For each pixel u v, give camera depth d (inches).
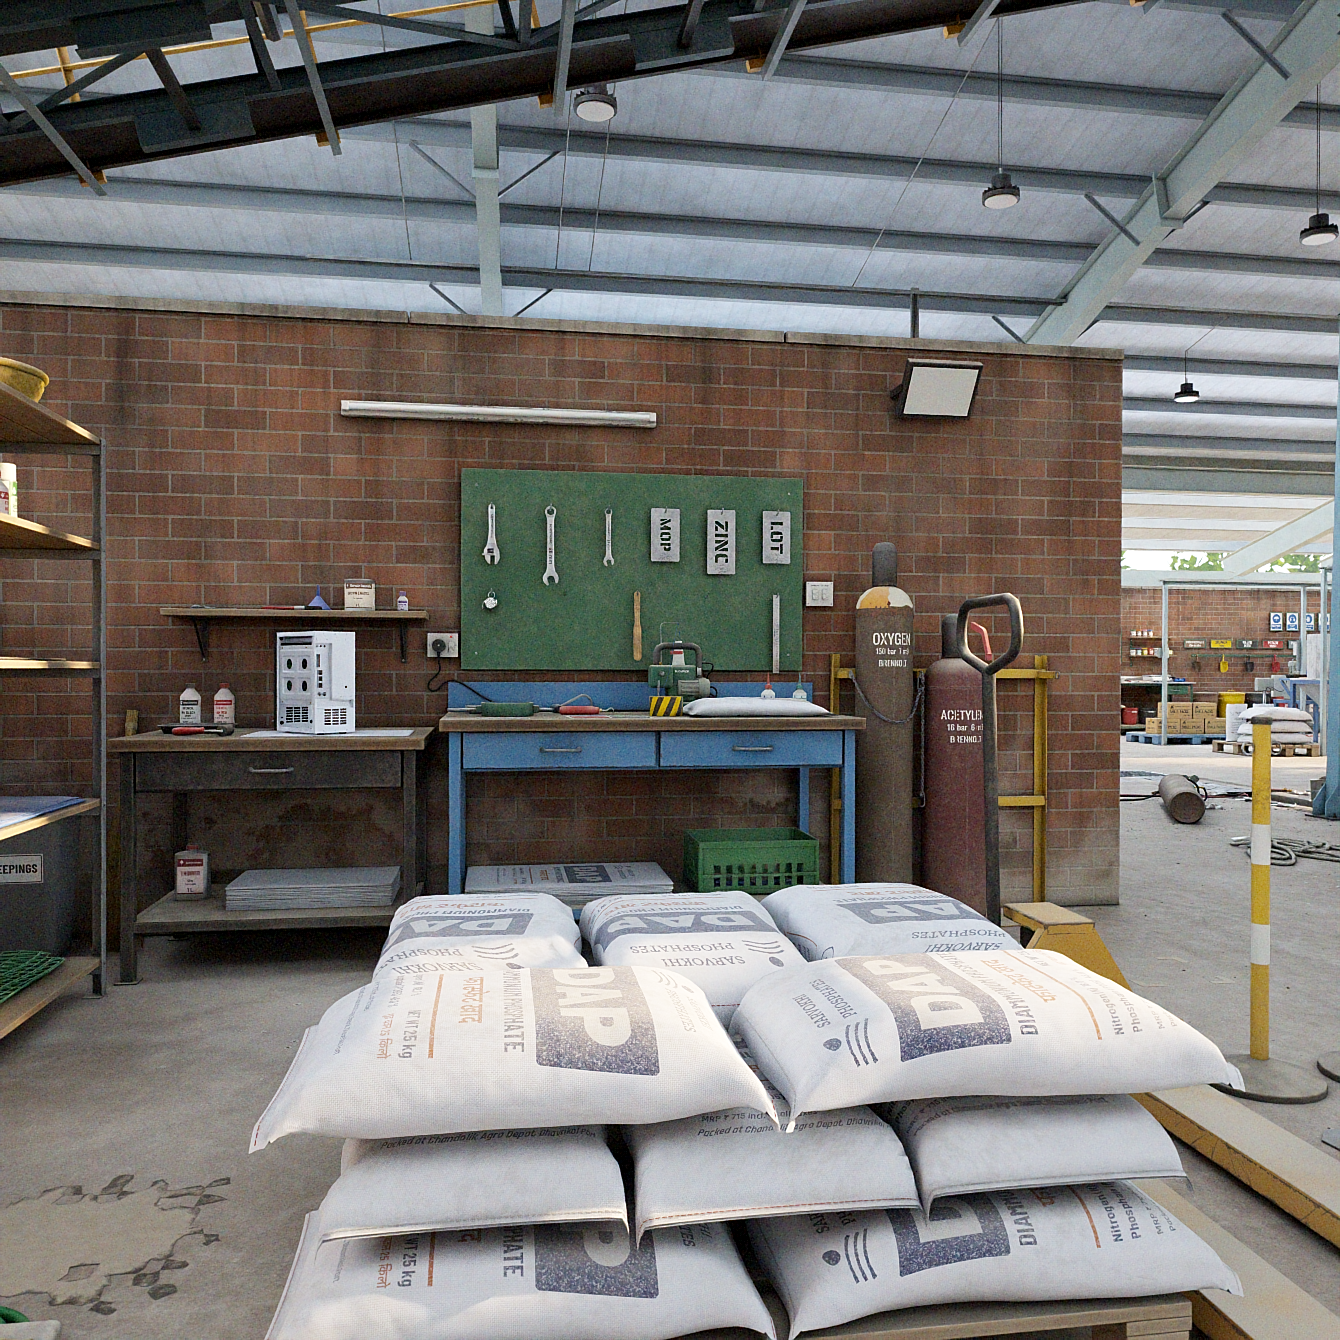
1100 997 61.87
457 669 174.67
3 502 124.24
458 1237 57.28
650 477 177.96
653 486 178.05
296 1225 80.86
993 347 187.64
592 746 151.62
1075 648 191.07
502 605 174.44
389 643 173.00
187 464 168.10
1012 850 189.55
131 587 167.00
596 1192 56.44
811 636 183.67
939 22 270.57
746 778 182.14
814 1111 61.51
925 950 77.05
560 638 175.91
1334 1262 76.27
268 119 241.22
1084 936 103.26
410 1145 57.14
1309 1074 108.67
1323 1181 81.10
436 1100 54.21
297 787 145.57
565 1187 56.43
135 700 167.22
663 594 178.45
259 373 169.63
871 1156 59.54
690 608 179.16
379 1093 53.73
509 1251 56.42
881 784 174.77
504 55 231.66
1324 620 529.27
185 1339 67.08
